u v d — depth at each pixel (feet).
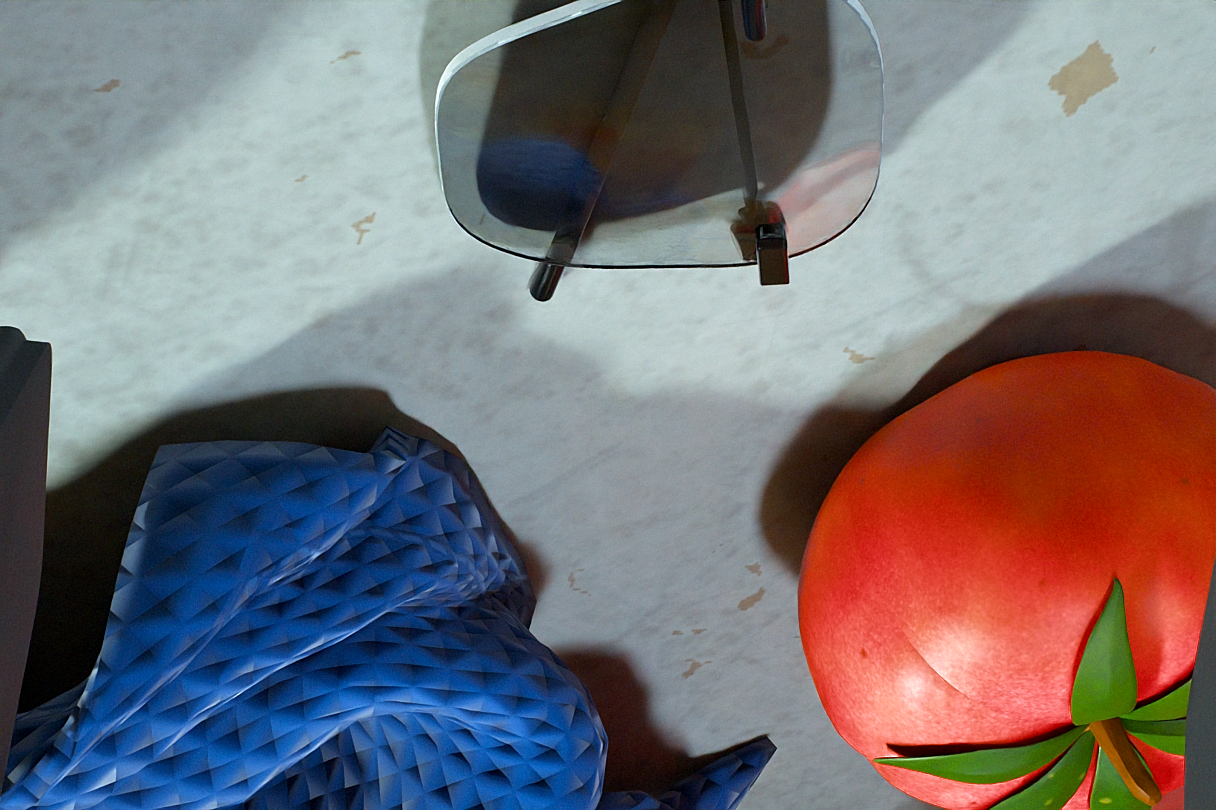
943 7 1.071
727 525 1.274
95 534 1.161
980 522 1.154
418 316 1.118
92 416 1.109
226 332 1.095
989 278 1.197
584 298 1.137
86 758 1.091
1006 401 1.178
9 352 0.437
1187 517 1.152
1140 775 1.188
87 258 1.046
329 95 1.019
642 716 1.369
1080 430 1.167
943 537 1.159
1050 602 1.145
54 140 1.000
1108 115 1.142
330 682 1.144
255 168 1.036
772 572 1.310
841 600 1.193
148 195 1.031
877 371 1.222
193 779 1.141
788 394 1.217
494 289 1.118
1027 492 1.154
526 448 1.196
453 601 1.182
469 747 1.192
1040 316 1.225
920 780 1.217
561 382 1.171
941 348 1.223
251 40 0.991
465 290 1.114
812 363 1.206
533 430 1.188
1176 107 1.149
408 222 1.078
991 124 1.127
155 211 1.038
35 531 0.452
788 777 1.446
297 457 1.105
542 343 1.150
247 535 1.083
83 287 1.056
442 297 1.113
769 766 1.433
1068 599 1.145
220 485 1.094
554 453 1.203
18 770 1.058
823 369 1.211
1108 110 1.140
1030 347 1.239
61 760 1.050
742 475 1.250
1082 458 1.159
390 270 1.094
